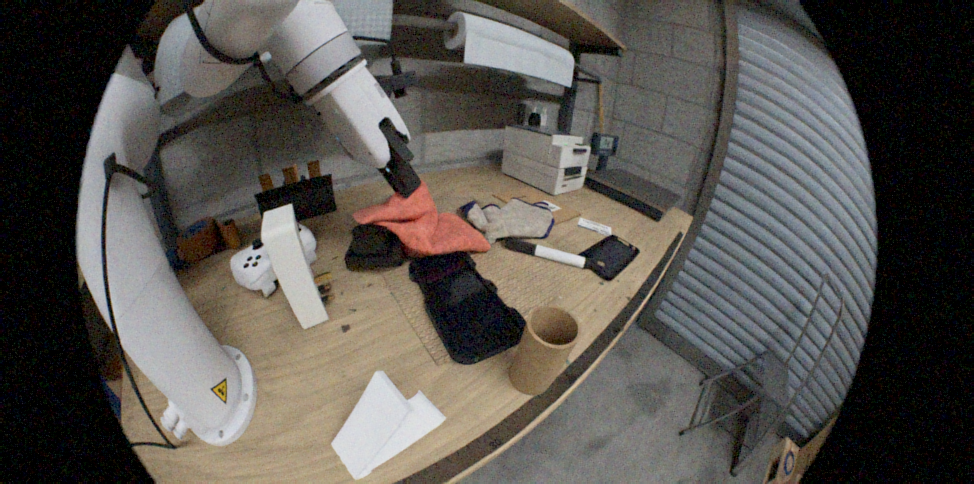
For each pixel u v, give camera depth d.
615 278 0.358
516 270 0.355
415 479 0.128
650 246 0.456
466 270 0.328
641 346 1.216
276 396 0.156
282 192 0.389
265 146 0.411
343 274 0.320
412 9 0.443
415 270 0.315
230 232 0.308
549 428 0.853
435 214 0.363
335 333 0.237
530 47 0.493
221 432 0.091
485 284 0.307
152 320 0.052
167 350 0.061
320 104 0.191
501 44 0.451
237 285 0.260
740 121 0.600
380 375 0.138
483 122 0.762
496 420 0.180
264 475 0.085
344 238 0.396
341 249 0.369
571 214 0.539
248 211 0.442
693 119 0.843
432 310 0.261
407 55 0.513
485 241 0.376
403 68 0.527
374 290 0.302
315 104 0.202
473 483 0.643
